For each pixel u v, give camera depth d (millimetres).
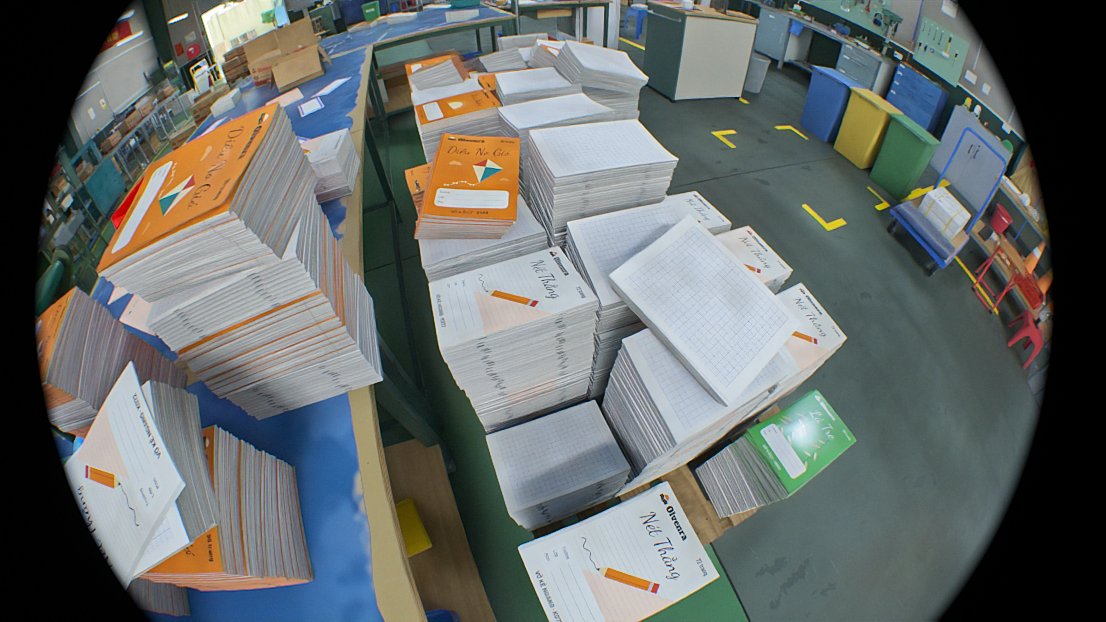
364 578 350
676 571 415
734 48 2606
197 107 2907
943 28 1749
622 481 707
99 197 2506
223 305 327
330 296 403
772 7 3681
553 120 778
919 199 1818
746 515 881
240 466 313
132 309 633
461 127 997
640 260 526
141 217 240
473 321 540
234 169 256
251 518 290
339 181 806
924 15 1921
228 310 337
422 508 910
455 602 748
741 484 756
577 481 637
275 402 461
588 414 745
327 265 429
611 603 395
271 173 306
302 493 413
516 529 1023
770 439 686
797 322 460
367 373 499
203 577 206
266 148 289
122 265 219
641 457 620
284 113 325
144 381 393
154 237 215
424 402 1055
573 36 3810
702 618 800
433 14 2780
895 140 1906
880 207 2035
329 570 350
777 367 524
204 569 198
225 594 292
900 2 2147
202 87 6304
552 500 625
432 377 1366
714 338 467
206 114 3045
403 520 876
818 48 3855
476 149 742
